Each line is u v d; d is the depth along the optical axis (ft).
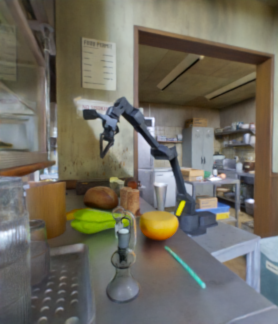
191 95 12.659
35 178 10.409
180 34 4.141
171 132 14.971
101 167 3.753
